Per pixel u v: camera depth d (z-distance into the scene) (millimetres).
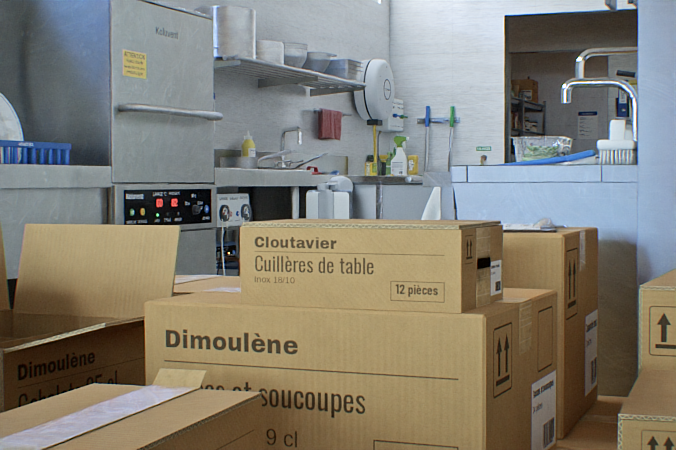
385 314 1190
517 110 13316
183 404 1039
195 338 1276
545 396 1376
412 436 1183
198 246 4468
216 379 1268
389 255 1199
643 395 1224
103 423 949
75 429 925
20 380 1341
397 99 8607
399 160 7715
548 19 10794
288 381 1235
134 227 1694
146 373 1301
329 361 1216
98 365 1479
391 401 1191
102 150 3940
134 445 875
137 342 1559
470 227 1204
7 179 3413
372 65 8019
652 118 1880
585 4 8296
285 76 6615
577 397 1635
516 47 10908
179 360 1285
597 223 1988
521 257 1541
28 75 4034
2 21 4065
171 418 976
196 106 4455
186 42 4379
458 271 1171
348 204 3964
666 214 1877
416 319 1178
